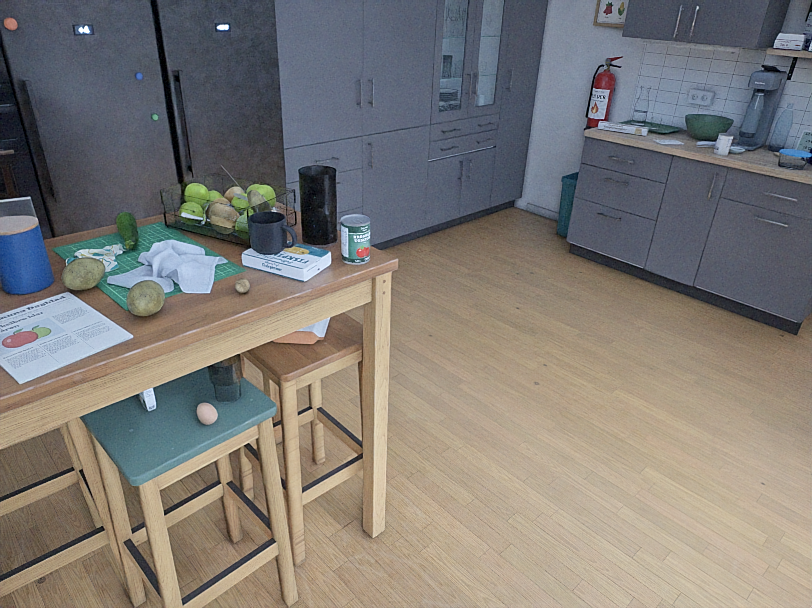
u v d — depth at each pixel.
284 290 1.361
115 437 1.324
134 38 2.502
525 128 4.746
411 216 4.203
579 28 4.240
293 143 3.300
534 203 5.002
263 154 3.140
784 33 3.223
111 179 2.653
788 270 3.198
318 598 1.811
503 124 4.532
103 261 1.435
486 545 2.005
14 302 1.270
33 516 2.049
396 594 1.832
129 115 2.604
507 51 4.248
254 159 3.114
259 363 1.699
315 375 1.668
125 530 1.622
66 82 2.391
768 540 2.060
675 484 2.284
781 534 2.085
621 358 3.064
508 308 3.507
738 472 2.353
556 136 4.649
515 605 1.812
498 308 3.503
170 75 2.662
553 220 4.887
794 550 2.027
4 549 1.927
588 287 3.793
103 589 1.814
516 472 2.314
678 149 3.411
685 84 3.823
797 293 3.200
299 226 1.722
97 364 1.079
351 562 1.929
